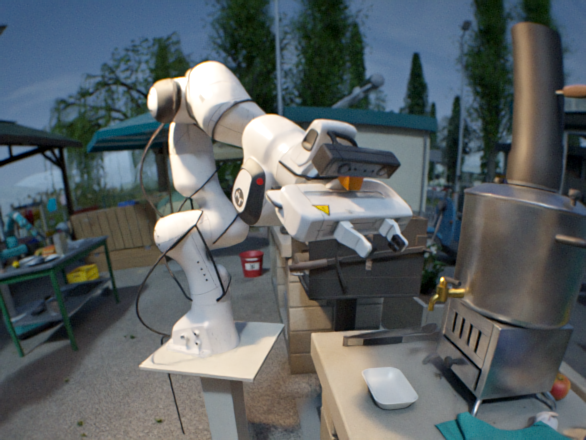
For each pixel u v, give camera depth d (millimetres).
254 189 478
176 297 3515
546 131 387
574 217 393
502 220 457
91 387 2092
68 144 4430
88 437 1678
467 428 563
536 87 354
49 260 2248
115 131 2841
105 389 2066
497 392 598
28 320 2435
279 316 2898
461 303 634
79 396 2007
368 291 1136
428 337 890
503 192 445
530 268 459
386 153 381
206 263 842
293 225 367
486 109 11849
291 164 414
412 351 853
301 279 1313
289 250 1700
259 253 4033
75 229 4349
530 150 421
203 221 791
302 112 6911
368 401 682
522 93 381
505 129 11837
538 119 383
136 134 3895
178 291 3691
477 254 523
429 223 8624
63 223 7993
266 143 437
